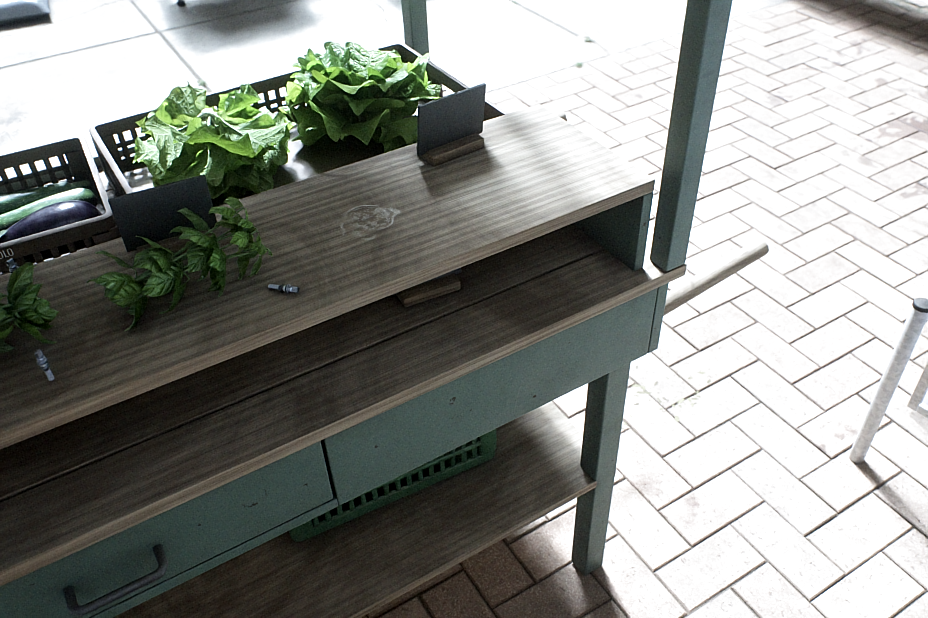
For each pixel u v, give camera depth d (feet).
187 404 3.312
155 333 2.902
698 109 3.344
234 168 4.126
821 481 6.132
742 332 7.409
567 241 4.090
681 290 4.605
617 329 3.975
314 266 3.176
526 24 13.047
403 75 4.397
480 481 4.921
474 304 3.740
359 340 3.575
